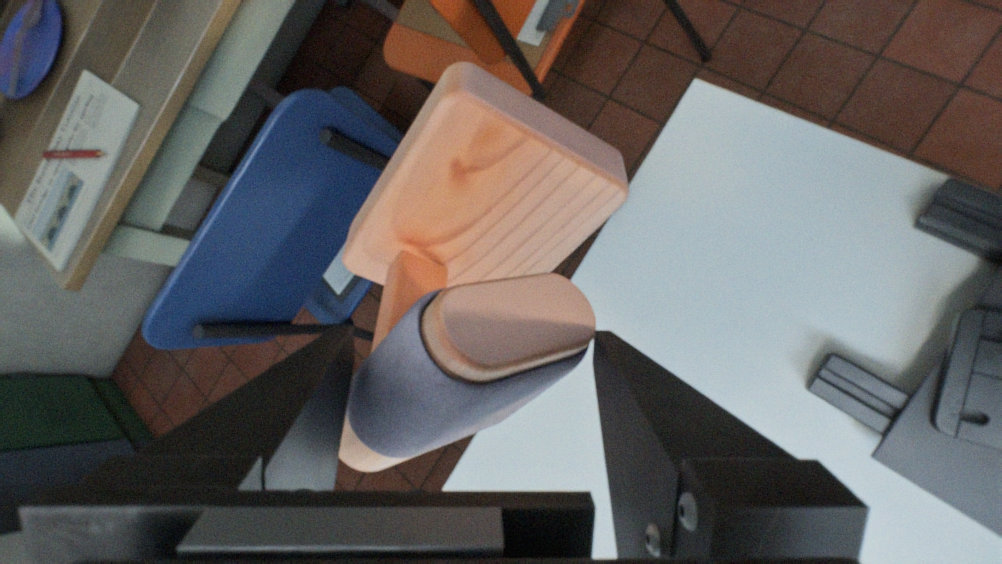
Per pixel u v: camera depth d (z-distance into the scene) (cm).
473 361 13.7
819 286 39.9
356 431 16.8
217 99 95.1
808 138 41.7
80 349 184.9
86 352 187.1
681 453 10.7
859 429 37.6
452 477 49.4
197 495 7.9
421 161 19.3
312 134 66.8
